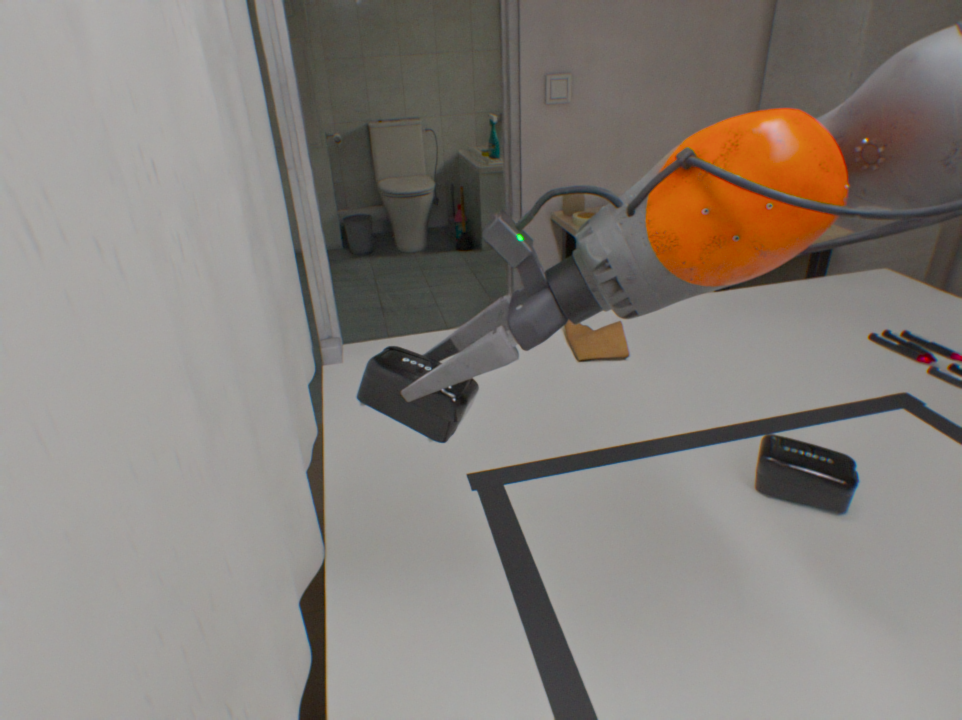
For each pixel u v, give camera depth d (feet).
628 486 2.581
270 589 1.625
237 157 2.193
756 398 3.136
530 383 3.370
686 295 1.667
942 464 2.617
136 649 0.771
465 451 2.848
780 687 1.777
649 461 2.723
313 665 4.767
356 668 1.891
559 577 2.169
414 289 11.746
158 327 0.871
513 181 6.756
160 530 0.873
